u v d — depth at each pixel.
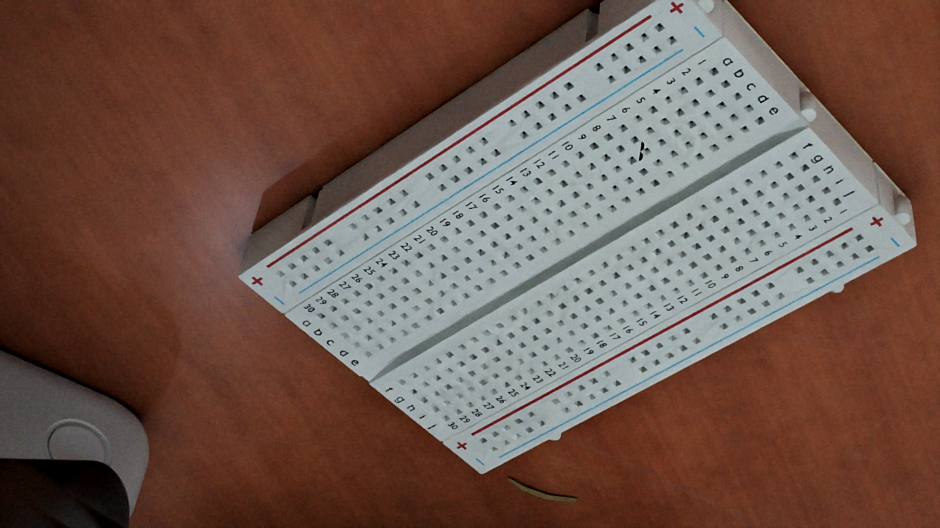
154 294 0.282
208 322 0.286
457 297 0.264
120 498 0.132
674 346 0.266
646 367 0.270
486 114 0.241
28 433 0.283
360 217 0.255
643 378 0.272
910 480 0.296
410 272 0.261
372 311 0.267
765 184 0.244
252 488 0.312
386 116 0.255
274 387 0.294
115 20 0.248
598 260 0.256
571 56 0.233
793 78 0.242
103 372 0.296
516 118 0.241
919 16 0.236
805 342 0.277
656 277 0.258
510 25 0.242
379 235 0.257
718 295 0.259
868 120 0.248
